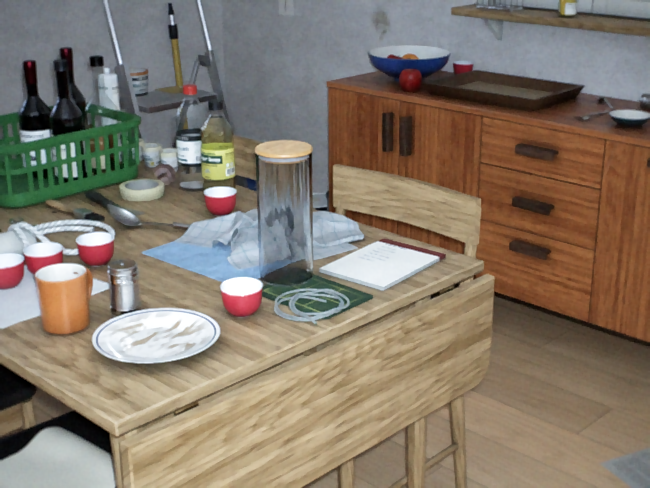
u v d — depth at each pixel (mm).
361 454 2669
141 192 2291
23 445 1859
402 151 3276
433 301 1818
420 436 2059
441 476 2570
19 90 3846
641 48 3111
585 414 2861
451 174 3194
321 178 4281
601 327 3012
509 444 2712
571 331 3381
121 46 4129
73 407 1444
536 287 3072
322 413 1645
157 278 1857
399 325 1741
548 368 3128
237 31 4421
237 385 1653
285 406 1573
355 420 1715
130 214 2151
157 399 1428
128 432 1488
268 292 1785
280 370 1567
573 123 2869
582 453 2669
